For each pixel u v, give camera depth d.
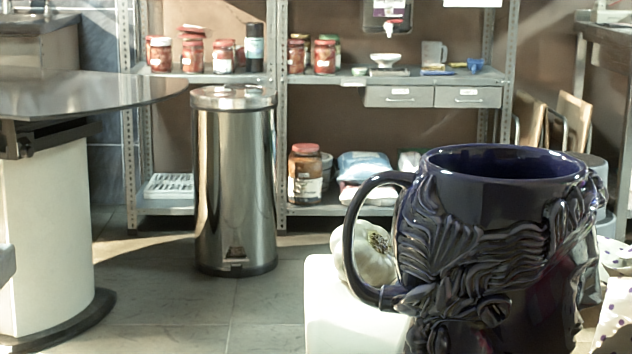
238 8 3.778
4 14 3.622
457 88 3.428
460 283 0.393
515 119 3.501
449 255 0.388
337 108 3.904
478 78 3.423
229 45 3.392
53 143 2.521
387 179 0.416
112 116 3.879
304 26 3.805
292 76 3.407
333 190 3.827
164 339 2.608
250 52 3.478
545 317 0.400
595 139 3.969
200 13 3.780
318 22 3.802
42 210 2.517
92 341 2.588
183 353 2.519
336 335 0.478
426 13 3.802
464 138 3.953
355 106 3.903
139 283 3.045
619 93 3.916
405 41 3.832
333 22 3.803
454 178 0.384
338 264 0.531
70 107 2.220
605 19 3.591
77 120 2.690
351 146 3.951
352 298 0.530
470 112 3.923
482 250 0.380
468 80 3.423
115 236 3.544
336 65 3.547
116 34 3.785
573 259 0.391
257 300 2.911
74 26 3.714
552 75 3.887
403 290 0.434
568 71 3.884
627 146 3.250
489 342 0.408
